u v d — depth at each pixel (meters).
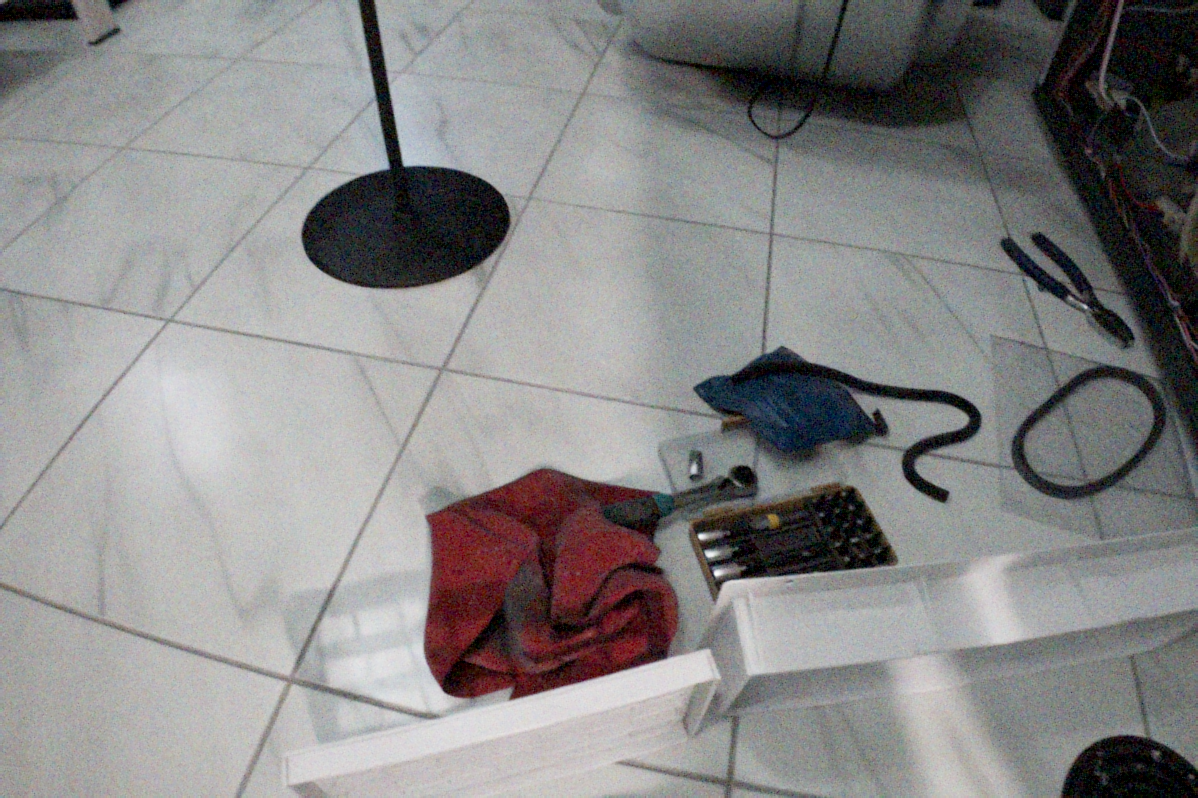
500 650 0.475
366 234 0.809
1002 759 0.451
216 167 0.914
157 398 0.637
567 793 0.432
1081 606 0.424
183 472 0.583
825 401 0.619
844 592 0.426
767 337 0.727
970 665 0.494
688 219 0.867
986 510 0.591
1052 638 0.507
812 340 0.727
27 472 0.572
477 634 0.470
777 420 0.603
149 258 0.778
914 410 0.666
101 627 0.485
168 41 1.213
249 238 0.808
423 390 0.658
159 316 0.713
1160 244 0.789
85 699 0.448
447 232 0.817
